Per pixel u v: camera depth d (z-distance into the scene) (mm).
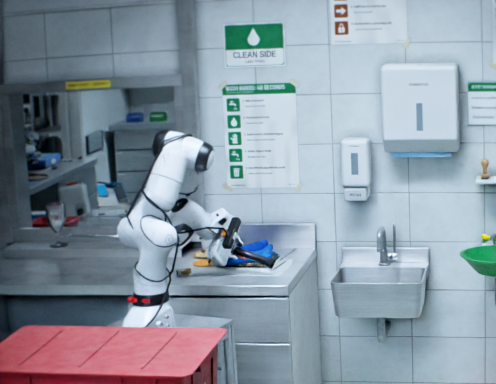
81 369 2701
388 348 4770
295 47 4475
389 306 4369
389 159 4551
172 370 2678
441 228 4601
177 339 2912
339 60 4467
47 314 4912
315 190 4626
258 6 4448
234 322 4183
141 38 4544
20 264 4584
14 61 4639
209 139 4625
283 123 4566
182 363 2726
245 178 4649
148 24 4524
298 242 4678
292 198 4648
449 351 4739
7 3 4572
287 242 4684
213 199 4693
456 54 4400
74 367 2717
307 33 4453
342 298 4382
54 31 4581
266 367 4215
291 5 4430
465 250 4426
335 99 4513
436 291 4676
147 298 3749
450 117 4340
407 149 4428
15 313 4933
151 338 2926
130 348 2850
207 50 4524
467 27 4365
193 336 2933
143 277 3732
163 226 3661
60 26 4572
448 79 4301
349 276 4605
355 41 4435
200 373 2822
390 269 4578
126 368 2701
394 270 4576
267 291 4133
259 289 4135
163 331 2983
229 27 4483
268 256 4374
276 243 4692
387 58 4440
